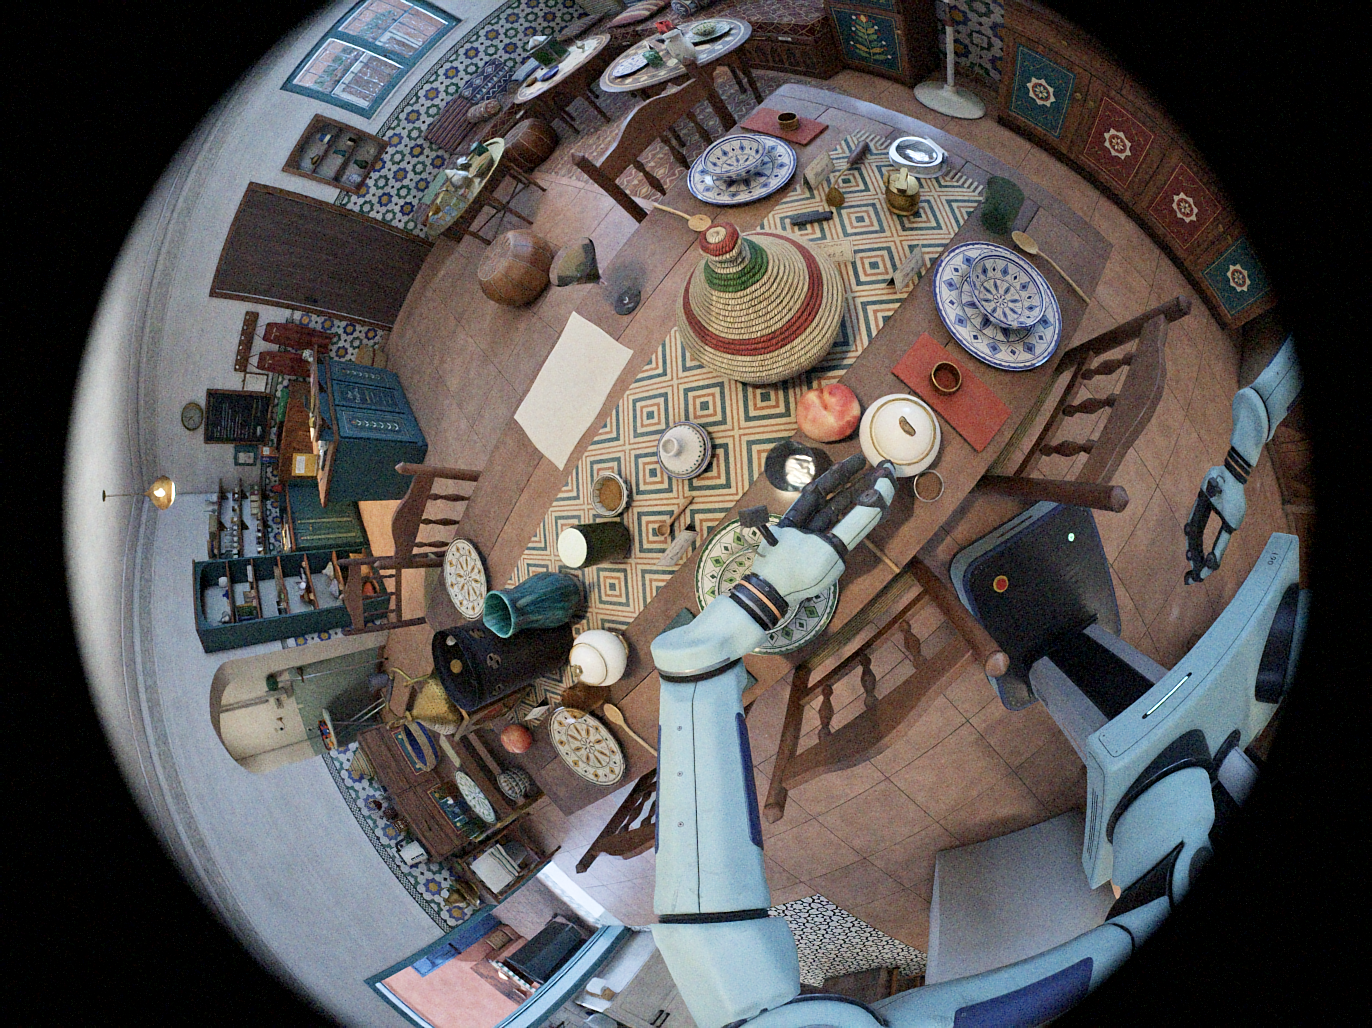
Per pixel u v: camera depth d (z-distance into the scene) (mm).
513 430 855
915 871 1043
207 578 1342
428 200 1870
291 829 861
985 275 400
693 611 668
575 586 743
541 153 1764
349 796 1457
